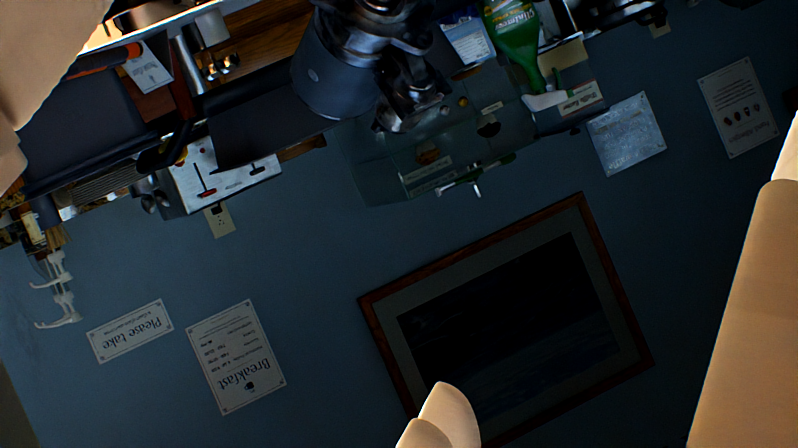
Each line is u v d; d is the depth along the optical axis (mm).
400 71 2488
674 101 6359
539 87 3859
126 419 5650
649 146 6311
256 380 5792
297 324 5853
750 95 6457
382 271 5960
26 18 158
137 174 5099
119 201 5684
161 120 3780
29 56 160
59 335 5597
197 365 5735
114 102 2762
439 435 278
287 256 5855
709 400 81
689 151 6367
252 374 5789
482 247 6052
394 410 5945
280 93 3642
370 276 5945
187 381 5722
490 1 3827
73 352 5608
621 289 6209
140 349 5678
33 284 5198
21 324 5560
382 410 5931
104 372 5636
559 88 3877
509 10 3832
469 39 5505
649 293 6281
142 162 3776
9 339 5545
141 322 5680
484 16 3839
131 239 5689
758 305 82
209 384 5740
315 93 2619
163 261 5719
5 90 159
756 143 6454
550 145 6190
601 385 6167
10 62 158
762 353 81
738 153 6427
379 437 5922
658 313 6288
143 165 3761
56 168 2740
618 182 6267
